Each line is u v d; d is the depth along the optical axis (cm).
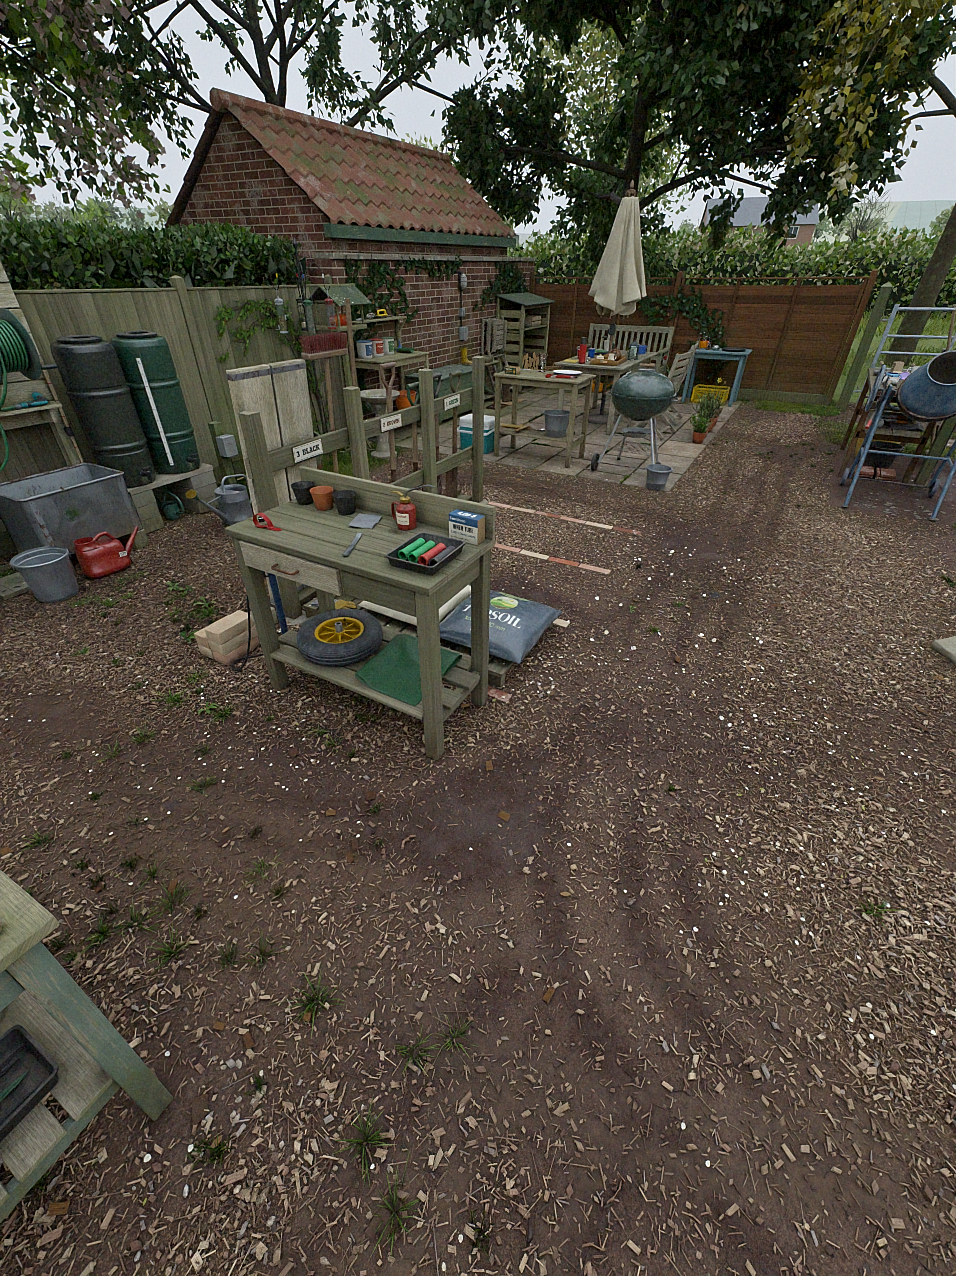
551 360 936.6
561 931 167.5
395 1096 134.5
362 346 588.4
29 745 232.3
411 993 153.5
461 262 716.8
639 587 347.5
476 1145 127.8
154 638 296.9
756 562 377.2
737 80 784.1
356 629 256.4
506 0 732.2
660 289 810.9
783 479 522.6
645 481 516.3
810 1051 143.2
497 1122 131.0
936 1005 152.8
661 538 409.1
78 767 222.3
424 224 688.1
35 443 378.9
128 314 405.9
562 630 304.2
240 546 219.3
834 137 792.6
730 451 600.2
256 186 593.2
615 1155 126.3
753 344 787.5
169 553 385.5
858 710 251.5
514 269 841.0
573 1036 145.1
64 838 195.4
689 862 187.0
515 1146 126.8
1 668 277.5
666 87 727.7
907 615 317.9
